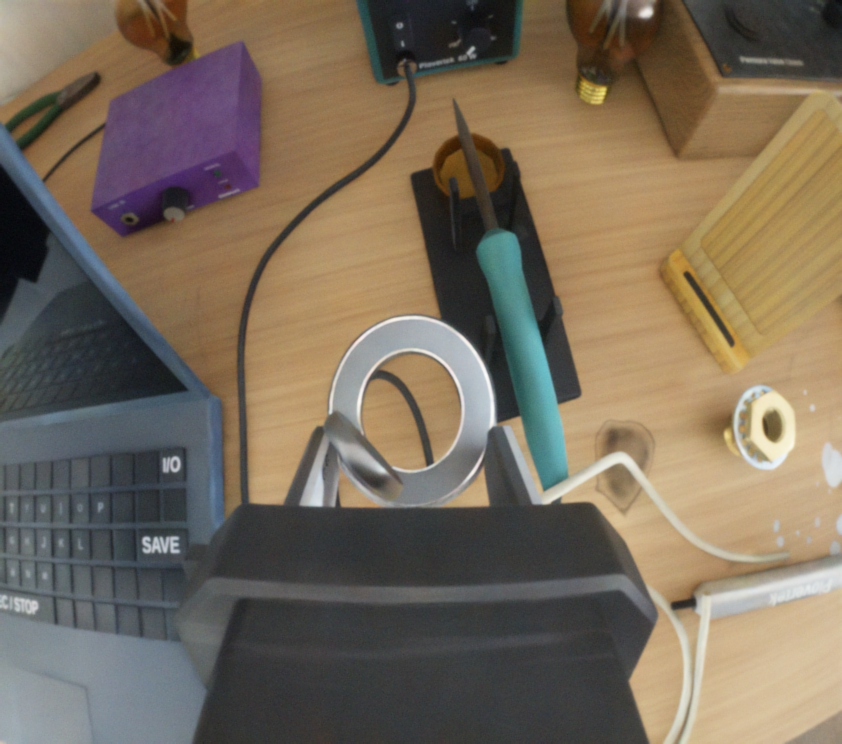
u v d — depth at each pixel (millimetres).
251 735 61
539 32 303
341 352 267
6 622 237
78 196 324
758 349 223
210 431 249
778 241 190
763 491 223
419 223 278
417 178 276
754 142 243
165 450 247
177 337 282
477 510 104
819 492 217
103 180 266
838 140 143
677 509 228
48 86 372
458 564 90
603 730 62
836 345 232
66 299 172
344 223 284
